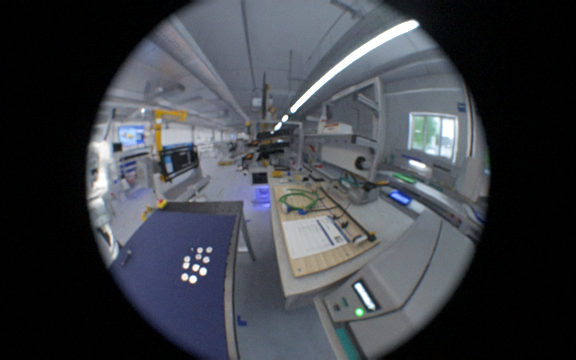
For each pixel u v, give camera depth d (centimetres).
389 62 90.9
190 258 24.4
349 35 53.7
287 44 162.0
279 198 51.3
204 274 21.0
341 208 43.4
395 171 288.9
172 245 25.4
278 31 109.1
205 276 20.5
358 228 32.3
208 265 24.9
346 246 25.8
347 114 519.6
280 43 157.3
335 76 308.4
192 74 153.2
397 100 209.3
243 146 902.7
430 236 8.8
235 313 14.4
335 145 98.8
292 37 132.2
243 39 121.8
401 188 236.1
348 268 19.8
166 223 34.8
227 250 33.7
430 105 91.3
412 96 142.2
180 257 22.6
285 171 105.7
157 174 97.3
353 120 484.0
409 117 187.3
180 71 114.1
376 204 49.4
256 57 216.0
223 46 127.0
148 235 21.4
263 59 232.0
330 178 85.8
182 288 12.3
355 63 191.0
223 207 61.9
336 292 14.9
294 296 16.4
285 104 769.2
